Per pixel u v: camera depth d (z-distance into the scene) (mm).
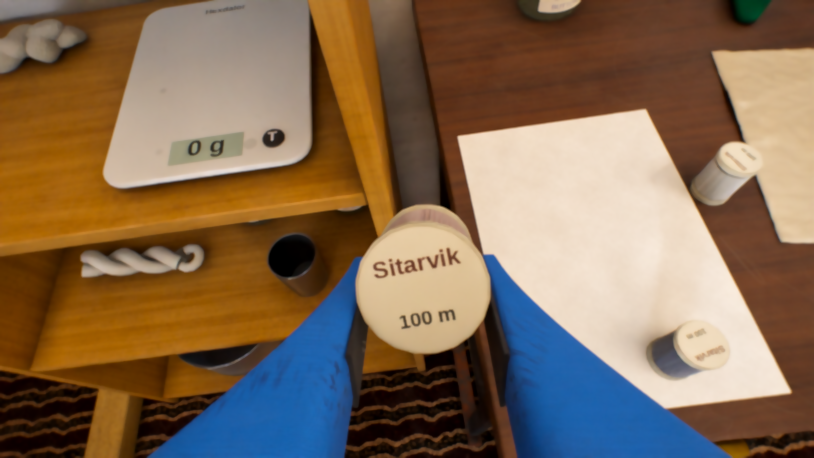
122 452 953
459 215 349
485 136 384
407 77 633
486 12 463
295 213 345
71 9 492
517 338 82
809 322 286
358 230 728
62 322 697
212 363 1002
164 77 389
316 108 378
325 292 680
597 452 59
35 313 689
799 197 325
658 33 425
